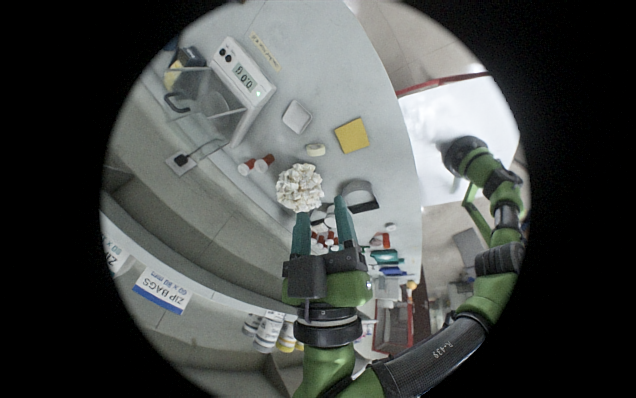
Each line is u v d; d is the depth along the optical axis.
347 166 0.367
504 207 0.124
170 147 0.289
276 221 0.608
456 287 2.691
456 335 0.055
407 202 0.388
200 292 0.153
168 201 0.270
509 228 0.093
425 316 1.649
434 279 3.044
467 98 0.195
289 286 0.092
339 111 0.262
